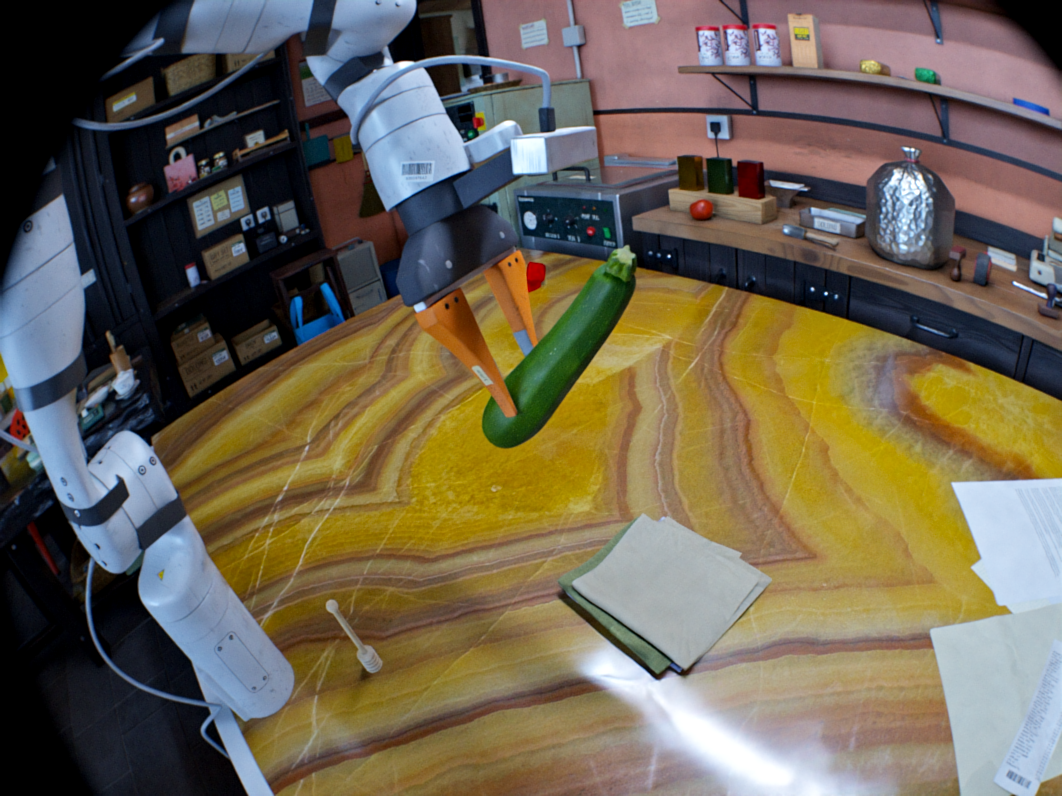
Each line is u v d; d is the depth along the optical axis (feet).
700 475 2.396
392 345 3.965
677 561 1.973
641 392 2.988
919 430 2.427
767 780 1.294
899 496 2.101
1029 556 1.664
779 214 4.584
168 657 4.378
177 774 3.238
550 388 1.420
